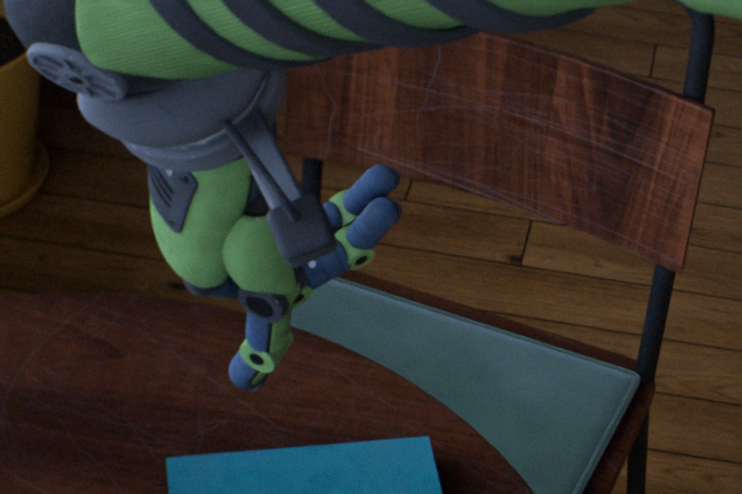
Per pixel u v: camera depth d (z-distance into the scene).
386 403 1.260
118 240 2.521
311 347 1.294
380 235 0.753
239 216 0.656
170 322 1.296
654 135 1.598
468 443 1.240
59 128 2.710
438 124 1.678
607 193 1.651
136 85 0.527
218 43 0.458
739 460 2.335
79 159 2.655
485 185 1.700
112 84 0.519
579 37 3.089
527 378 1.703
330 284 1.776
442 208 2.668
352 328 1.726
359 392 1.265
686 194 1.606
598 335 2.491
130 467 1.181
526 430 1.647
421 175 1.712
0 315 1.278
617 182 1.640
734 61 3.092
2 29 2.500
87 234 2.523
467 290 2.530
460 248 2.601
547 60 1.610
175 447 1.201
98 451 1.188
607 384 1.714
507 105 1.648
